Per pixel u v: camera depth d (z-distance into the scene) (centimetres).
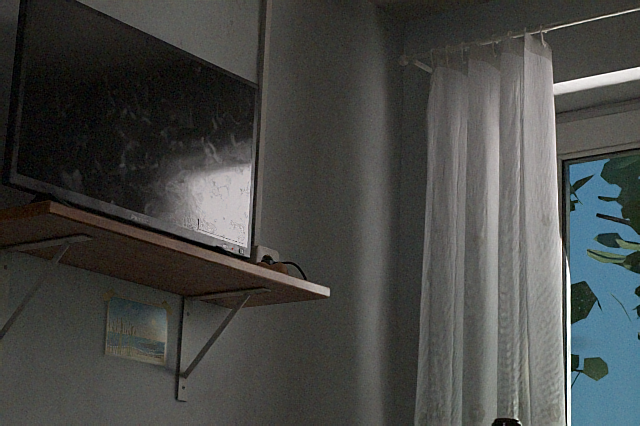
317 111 294.7
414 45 322.6
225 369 262.0
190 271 234.7
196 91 245.6
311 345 283.3
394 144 316.1
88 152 223.3
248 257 251.3
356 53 308.7
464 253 283.3
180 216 238.4
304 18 295.1
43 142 216.1
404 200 314.4
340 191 297.6
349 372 292.3
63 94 220.6
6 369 221.3
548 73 288.5
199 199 242.8
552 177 288.2
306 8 296.1
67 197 218.6
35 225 208.6
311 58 295.3
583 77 293.7
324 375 285.5
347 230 297.9
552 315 274.1
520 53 288.6
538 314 272.2
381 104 314.0
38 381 226.1
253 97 257.9
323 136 295.3
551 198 281.0
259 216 273.4
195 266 230.9
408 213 313.0
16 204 227.0
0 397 219.7
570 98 305.9
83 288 236.3
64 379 230.5
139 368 244.4
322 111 296.1
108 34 230.2
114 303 241.4
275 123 283.0
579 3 298.4
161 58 239.6
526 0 306.7
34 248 221.3
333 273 292.1
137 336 244.7
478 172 291.8
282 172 282.8
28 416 223.6
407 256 310.5
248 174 254.1
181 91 242.5
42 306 228.7
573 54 296.5
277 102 284.3
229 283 242.7
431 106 303.1
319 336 285.8
